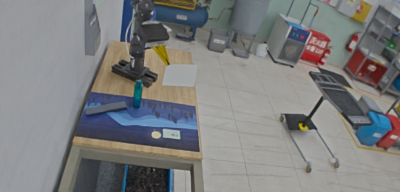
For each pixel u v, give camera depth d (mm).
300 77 3839
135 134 1110
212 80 3203
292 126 2682
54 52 733
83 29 1012
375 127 2651
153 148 1076
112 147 1044
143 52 1271
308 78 3892
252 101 3049
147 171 1577
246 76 3452
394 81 4551
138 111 1215
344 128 3090
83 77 1178
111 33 1769
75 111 1127
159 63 1550
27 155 643
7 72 472
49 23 642
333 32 4108
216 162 2279
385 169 2664
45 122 758
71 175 936
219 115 2742
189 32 4154
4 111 487
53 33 690
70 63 927
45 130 767
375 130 2671
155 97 1311
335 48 4365
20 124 578
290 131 2653
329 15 3861
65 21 769
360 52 4133
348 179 2413
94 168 1458
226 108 2850
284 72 3821
